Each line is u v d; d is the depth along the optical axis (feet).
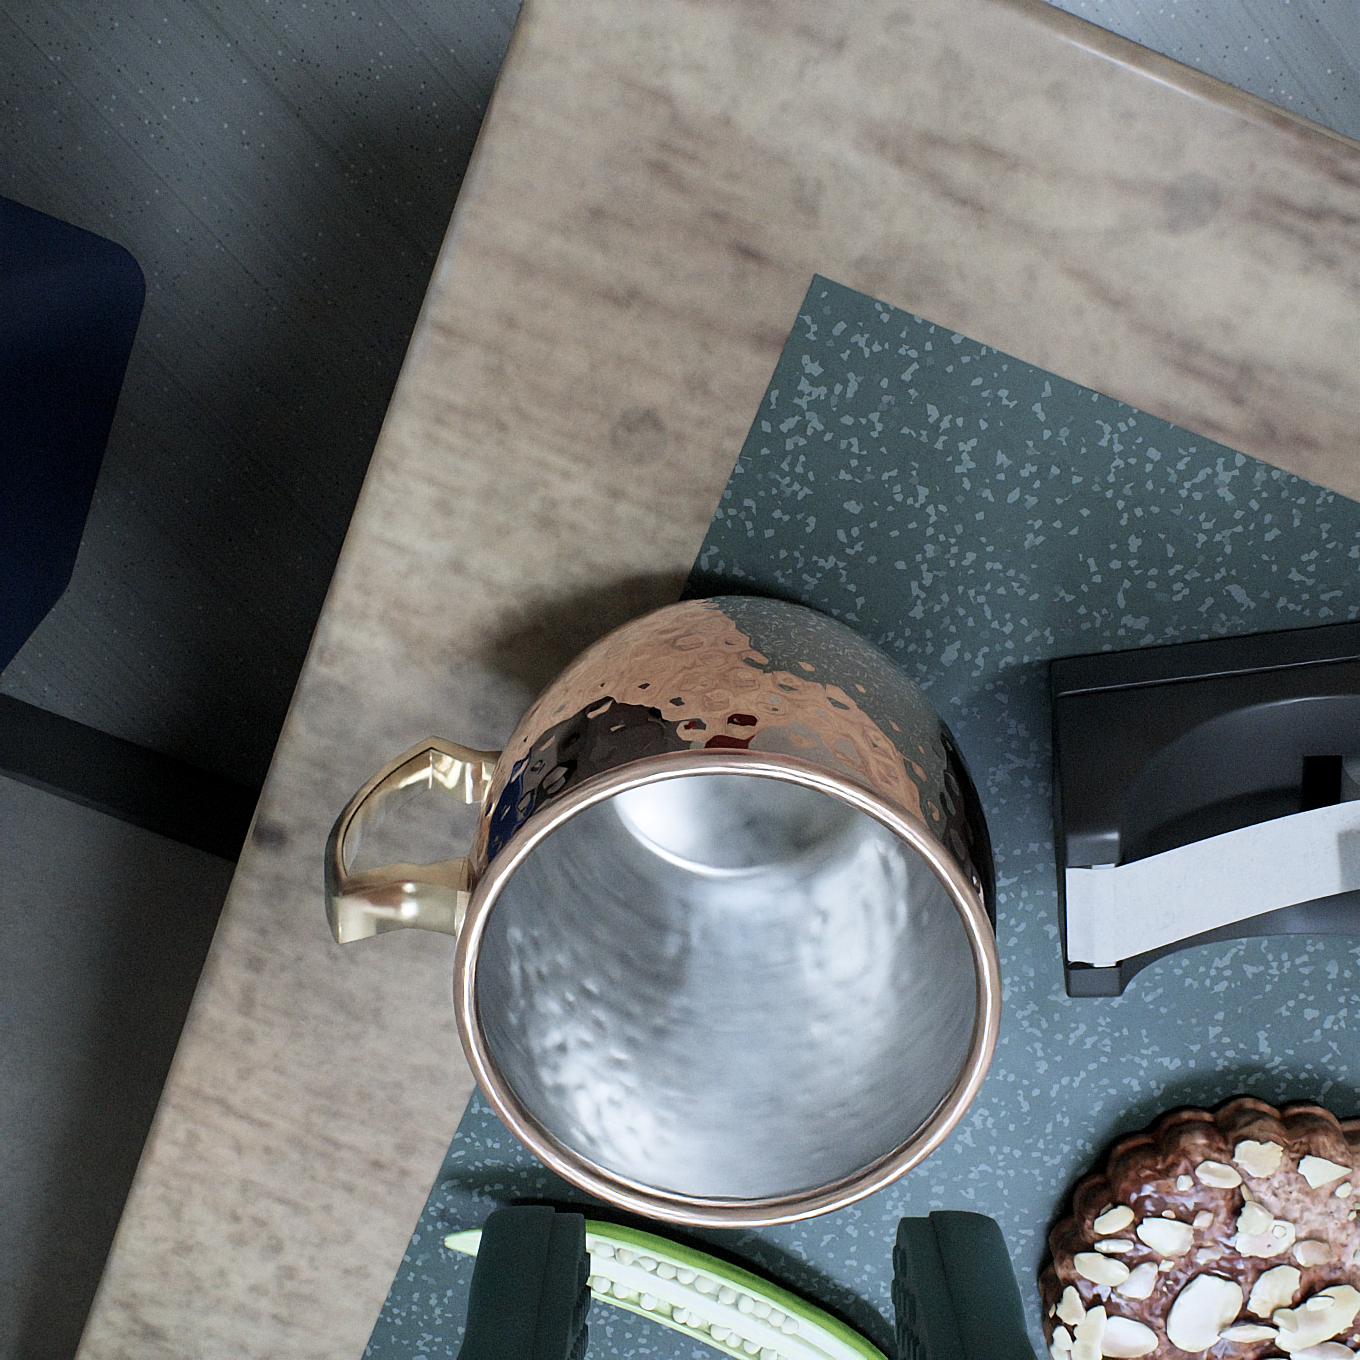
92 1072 3.055
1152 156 1.058
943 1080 0.983
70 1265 2.673
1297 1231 1.290
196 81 3.437
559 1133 0.986
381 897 0.981
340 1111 1.364
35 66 3.442
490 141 1.077
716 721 0.904
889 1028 1.107
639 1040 1.140
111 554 3.832
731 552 1.168
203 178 3.508
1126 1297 1.319
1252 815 1.091
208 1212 1.409
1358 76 3.319
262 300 3.597
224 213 3.533
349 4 3.366
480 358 1.128
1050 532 1.151
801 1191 0.981
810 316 1.104
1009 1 1.031
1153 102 1.046
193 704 3.962
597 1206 1.384
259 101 3.445
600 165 1.077
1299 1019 1.284
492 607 1.194
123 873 3.593
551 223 1.092
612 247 1.096
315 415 3.686
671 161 1.074
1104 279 1.087
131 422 3.713
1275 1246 1.289
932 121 1.057
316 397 3.670
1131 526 1.146
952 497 1.145
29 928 3.328
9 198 3.544
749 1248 1.392
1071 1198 1.357
